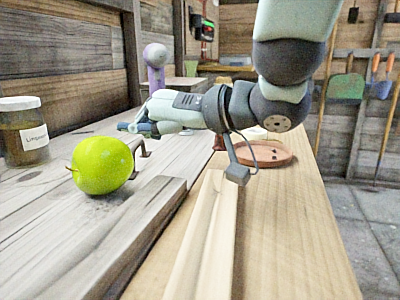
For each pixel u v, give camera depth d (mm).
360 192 2120
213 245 237
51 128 677
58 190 377
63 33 680
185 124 344
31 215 319
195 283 198
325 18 206
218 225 265
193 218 276
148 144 569
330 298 210
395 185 2151
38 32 610
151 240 277
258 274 233
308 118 2197
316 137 2118
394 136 2078
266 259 250
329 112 2147
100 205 340
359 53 1904
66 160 484
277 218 312
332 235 283
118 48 922
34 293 190
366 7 1863
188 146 557
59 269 211
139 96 1003
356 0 1862
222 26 2135
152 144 569
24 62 587
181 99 349
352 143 2134
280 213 322
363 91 1913
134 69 974
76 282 199
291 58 231
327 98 1991
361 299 210
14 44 559
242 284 223
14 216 317
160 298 210
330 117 2151
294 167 453
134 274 239
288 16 210
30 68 604
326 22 207
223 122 323
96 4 759
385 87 1890
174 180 359
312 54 231
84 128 692
